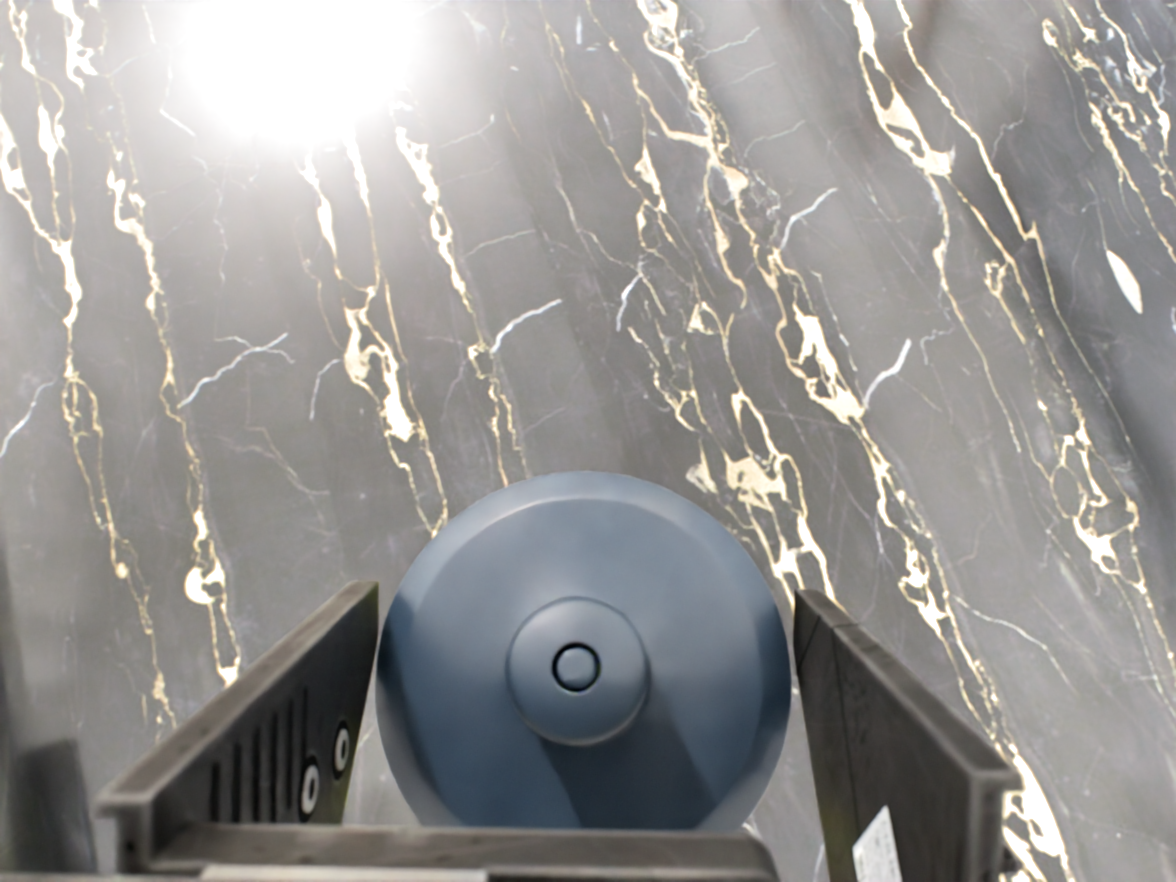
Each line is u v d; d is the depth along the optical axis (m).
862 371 0.392
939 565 0.368
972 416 0.385
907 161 0.420
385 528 0.377
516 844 0.078
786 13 0.445
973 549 0.369
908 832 0.097
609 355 0.396
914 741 0.096
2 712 0.359
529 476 0.382
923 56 0.437
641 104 0.432
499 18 0.448
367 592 0.146
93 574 0.374
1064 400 0.386
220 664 0.363
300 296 0.408
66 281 0.413
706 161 0.423
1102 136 0.422
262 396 0.395
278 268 0.412
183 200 0.423
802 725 0.351
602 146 0.426
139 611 0.369
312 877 0.072
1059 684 0.353
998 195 0.414
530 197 0.419
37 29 0.453
